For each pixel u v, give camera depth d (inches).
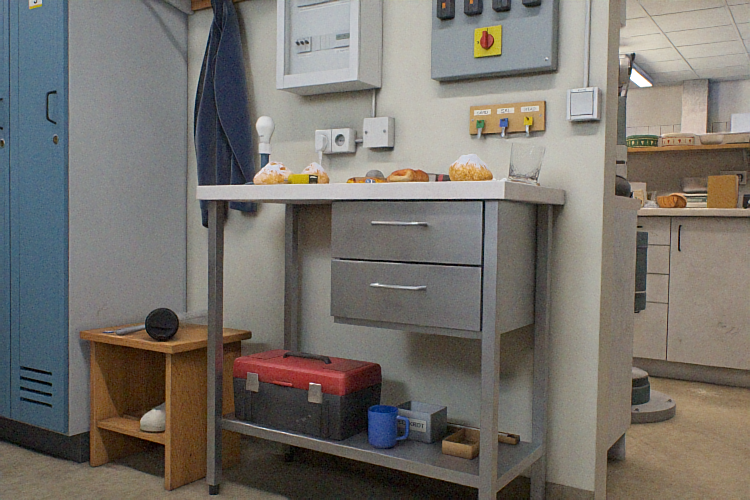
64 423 88.98
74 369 89.78
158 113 99.61
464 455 69.30
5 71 93.74
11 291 94.30
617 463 94.48
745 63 304.69
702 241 141.93
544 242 73.55
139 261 97.75
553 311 75.66
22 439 97.80
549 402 76.15
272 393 78.60
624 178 123.37
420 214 65.65
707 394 134.29
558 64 74.69
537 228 73.91
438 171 82.54
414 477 85.16
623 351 92.84
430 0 82.53
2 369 95.91
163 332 82.97
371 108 87.23
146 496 80.62
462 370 81.55
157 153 99.72
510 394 78.50
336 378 73.93
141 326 88.21
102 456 90.63
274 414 78.67
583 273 73.85
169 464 82.21
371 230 68.57
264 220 96.90
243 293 99.30
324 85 85.29
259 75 96.71
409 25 84.10
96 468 89.32
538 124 75.43
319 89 87.95
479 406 80.53
